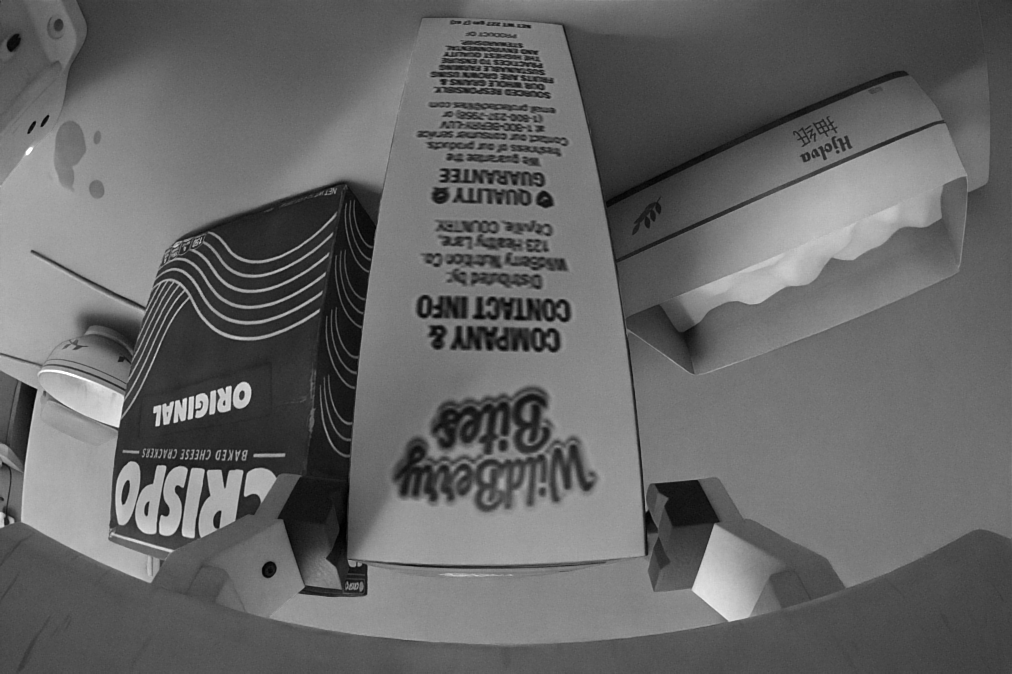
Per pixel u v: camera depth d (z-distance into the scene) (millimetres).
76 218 258
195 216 282
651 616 342
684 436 383
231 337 240
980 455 198
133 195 253
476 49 169
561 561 94
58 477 991
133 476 220
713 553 83
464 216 130
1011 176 198
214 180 256
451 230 127
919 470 236
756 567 73
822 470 293
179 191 259
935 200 213
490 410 107
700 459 366
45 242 271
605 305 121
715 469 354
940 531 205
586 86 217
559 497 100
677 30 183
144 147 220
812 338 330
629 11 176
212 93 200
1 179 137
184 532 195
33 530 50
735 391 364
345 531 96
